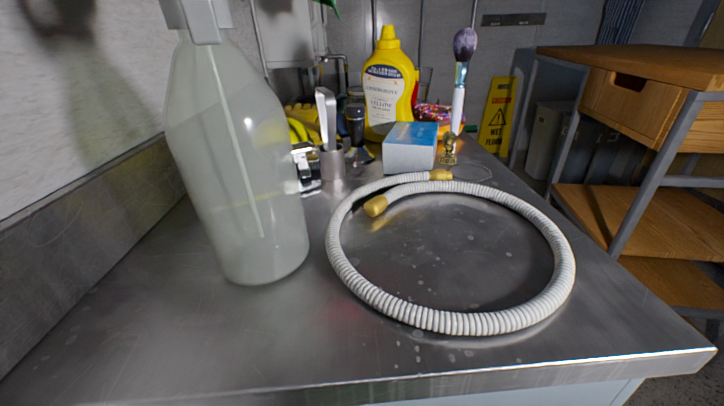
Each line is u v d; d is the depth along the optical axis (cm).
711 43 138.3
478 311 21.1
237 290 23.5
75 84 25.5
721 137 67.1
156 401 16.6
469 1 184.9
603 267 24.5
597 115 94.8
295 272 25.1
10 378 17.9
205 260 26.7
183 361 18.5
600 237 91.6
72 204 22.8
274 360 18.4
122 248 27.3
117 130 29.7
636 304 21.2
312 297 22.7
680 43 152.1
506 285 23.1
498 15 189.0
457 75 41.3
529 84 154.4
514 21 191.5
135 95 32.5
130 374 17.9
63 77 24.5
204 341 19.7
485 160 44.7
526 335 19.3
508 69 208.0
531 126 231.8
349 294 22.8
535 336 19.3
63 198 22.1
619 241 82.4
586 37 200.8
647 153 171.8
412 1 182.7
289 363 18.2
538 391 21.3
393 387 17.5
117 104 29.9
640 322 19.9
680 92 65.4
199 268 25.9
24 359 18.9
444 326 18.9
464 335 19.1
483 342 19.0
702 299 95.6
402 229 30.0
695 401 91.8
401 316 19.8
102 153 27.8
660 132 70.3
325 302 22.2
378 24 187.8
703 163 144.4
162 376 17.7
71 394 17.0
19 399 16.8
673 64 72.5
